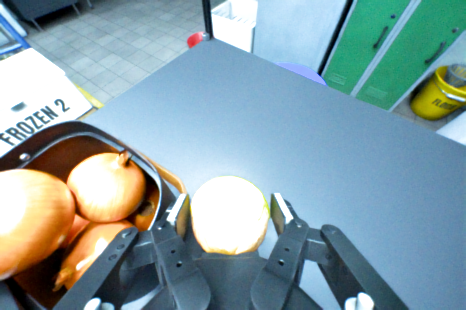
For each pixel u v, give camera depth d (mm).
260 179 330
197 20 2236
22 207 126
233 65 518
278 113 416
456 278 247
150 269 183
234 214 129
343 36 1144
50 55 1867
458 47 1191
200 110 425
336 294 91
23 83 623
